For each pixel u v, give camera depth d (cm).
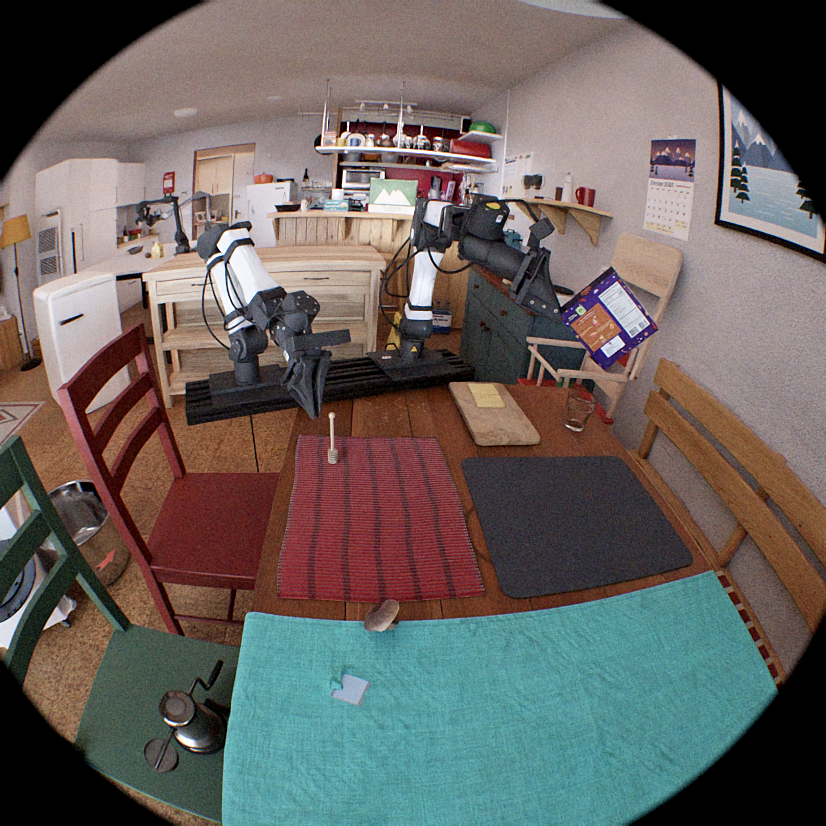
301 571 58.9
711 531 104.5
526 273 63.9
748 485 86.6
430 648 49.2
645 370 148.0
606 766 31.5
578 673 44.9
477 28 149.6
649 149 121.1
